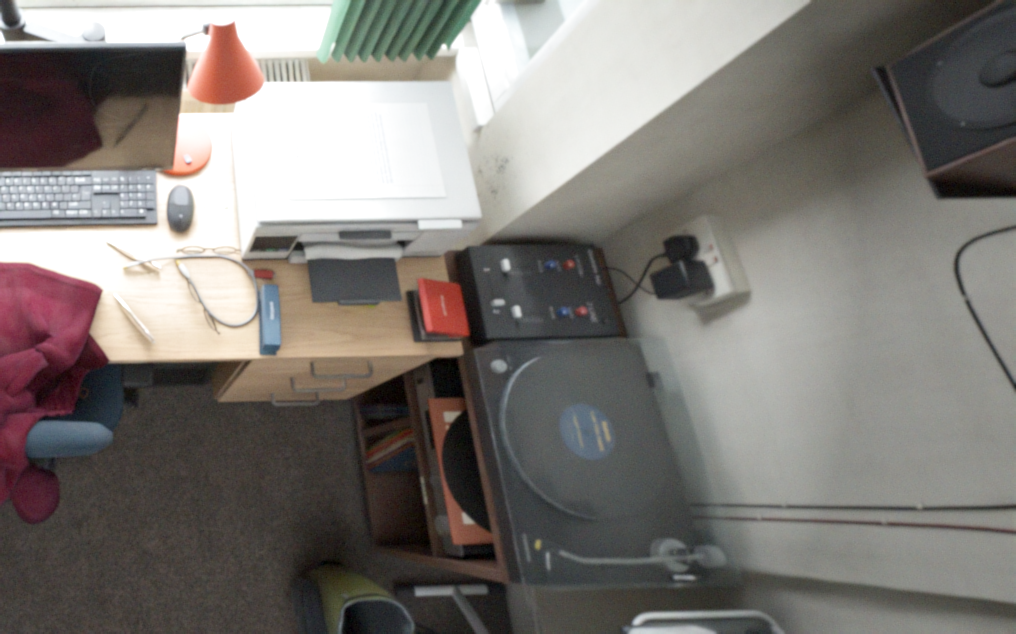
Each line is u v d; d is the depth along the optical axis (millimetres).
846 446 883
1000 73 585
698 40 820
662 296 1093
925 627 820
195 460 1850
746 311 1024
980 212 739
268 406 1907
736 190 1037
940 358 778
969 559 754
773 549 987
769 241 985
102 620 1703
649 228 1213
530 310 1202
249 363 1318
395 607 1417
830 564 906
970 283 749
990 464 734
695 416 1120
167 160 1082
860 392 865
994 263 728
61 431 922
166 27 1401
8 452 897
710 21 803
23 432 914
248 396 1749
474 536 1291
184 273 1250
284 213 1110
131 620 1703
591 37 1010
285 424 1888
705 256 1057
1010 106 578
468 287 1246
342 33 1250
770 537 991
